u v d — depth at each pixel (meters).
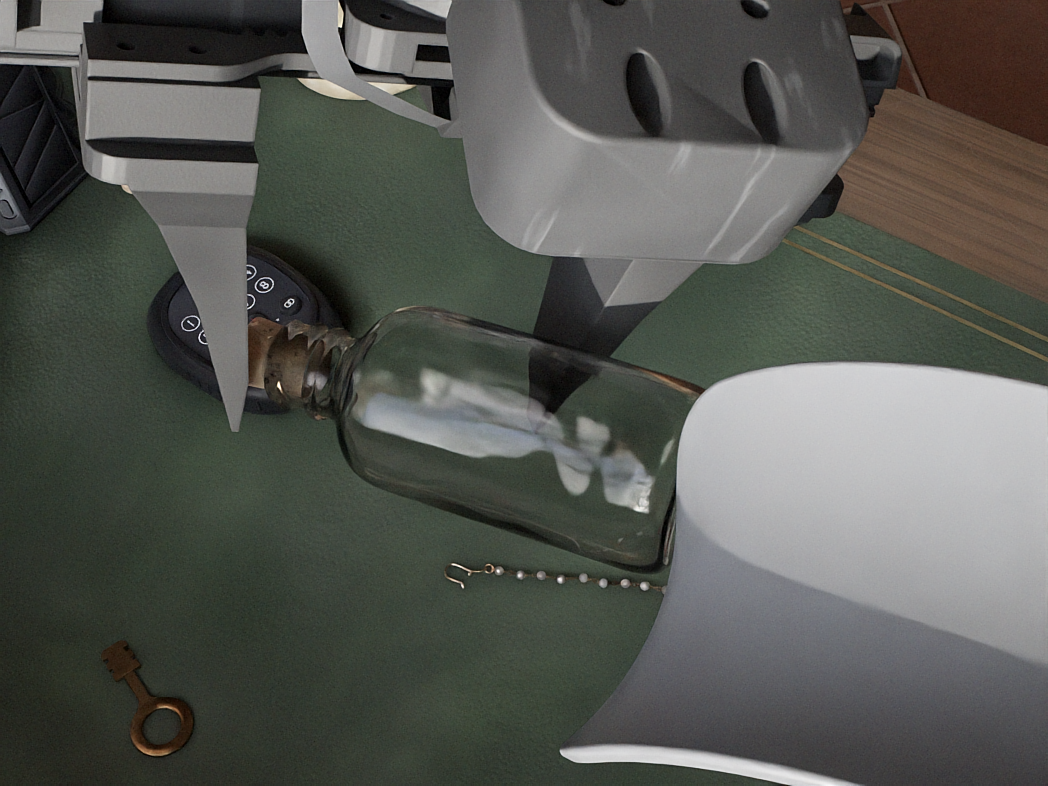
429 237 0.640
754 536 0.235
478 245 0.633
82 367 0.648
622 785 0.523
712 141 0.191
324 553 0.586
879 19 1.626
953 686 0.209
